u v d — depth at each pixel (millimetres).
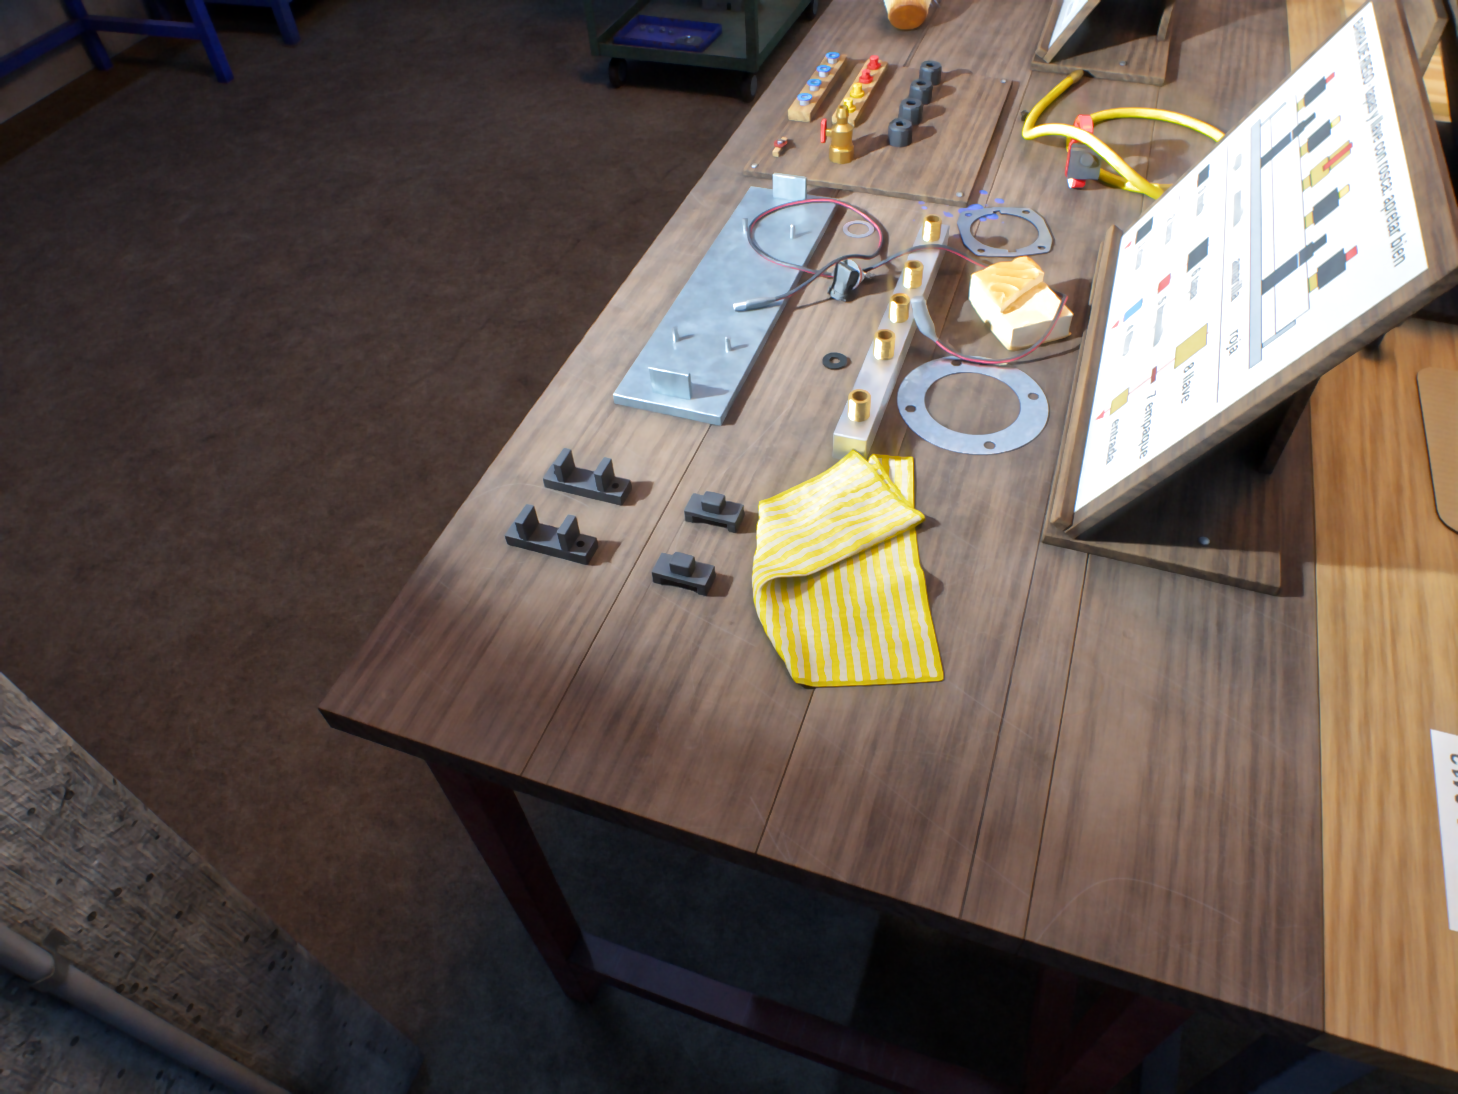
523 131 2993
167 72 3463
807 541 802
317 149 2989
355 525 1926
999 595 771
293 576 1845
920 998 1302
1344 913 595
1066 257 1071
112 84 3425
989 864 629
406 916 1407
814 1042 1099
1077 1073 840
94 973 706
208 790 1554
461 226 2643
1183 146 1222
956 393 930
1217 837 632
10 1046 646
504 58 3365
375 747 1594
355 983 1346
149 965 758
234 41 3617
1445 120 1247
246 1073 876
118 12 3578
